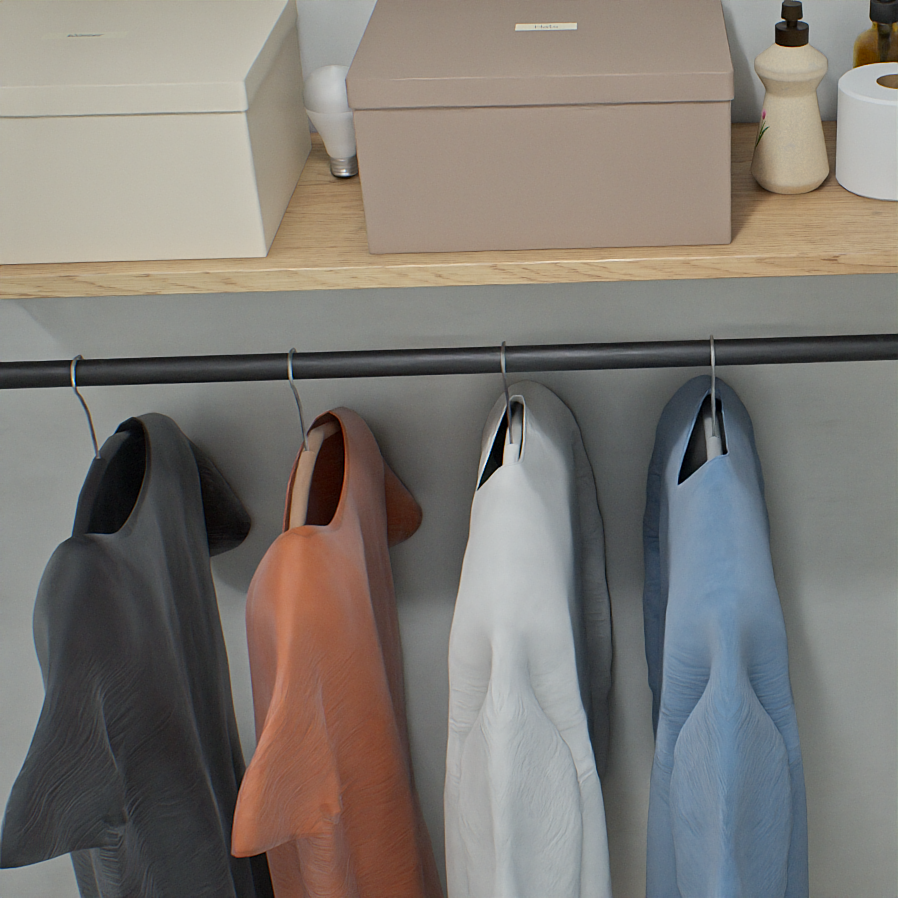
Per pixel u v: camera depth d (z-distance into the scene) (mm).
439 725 2121
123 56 1457
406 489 1934
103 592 1505
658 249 1500
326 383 1881
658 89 1433
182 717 1628
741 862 1512
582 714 1552
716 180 1479
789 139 1580
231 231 1467
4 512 1928
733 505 1549
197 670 1784
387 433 1917
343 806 1634
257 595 1513
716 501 1548
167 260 1475
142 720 1581
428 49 1477
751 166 1620
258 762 1445
